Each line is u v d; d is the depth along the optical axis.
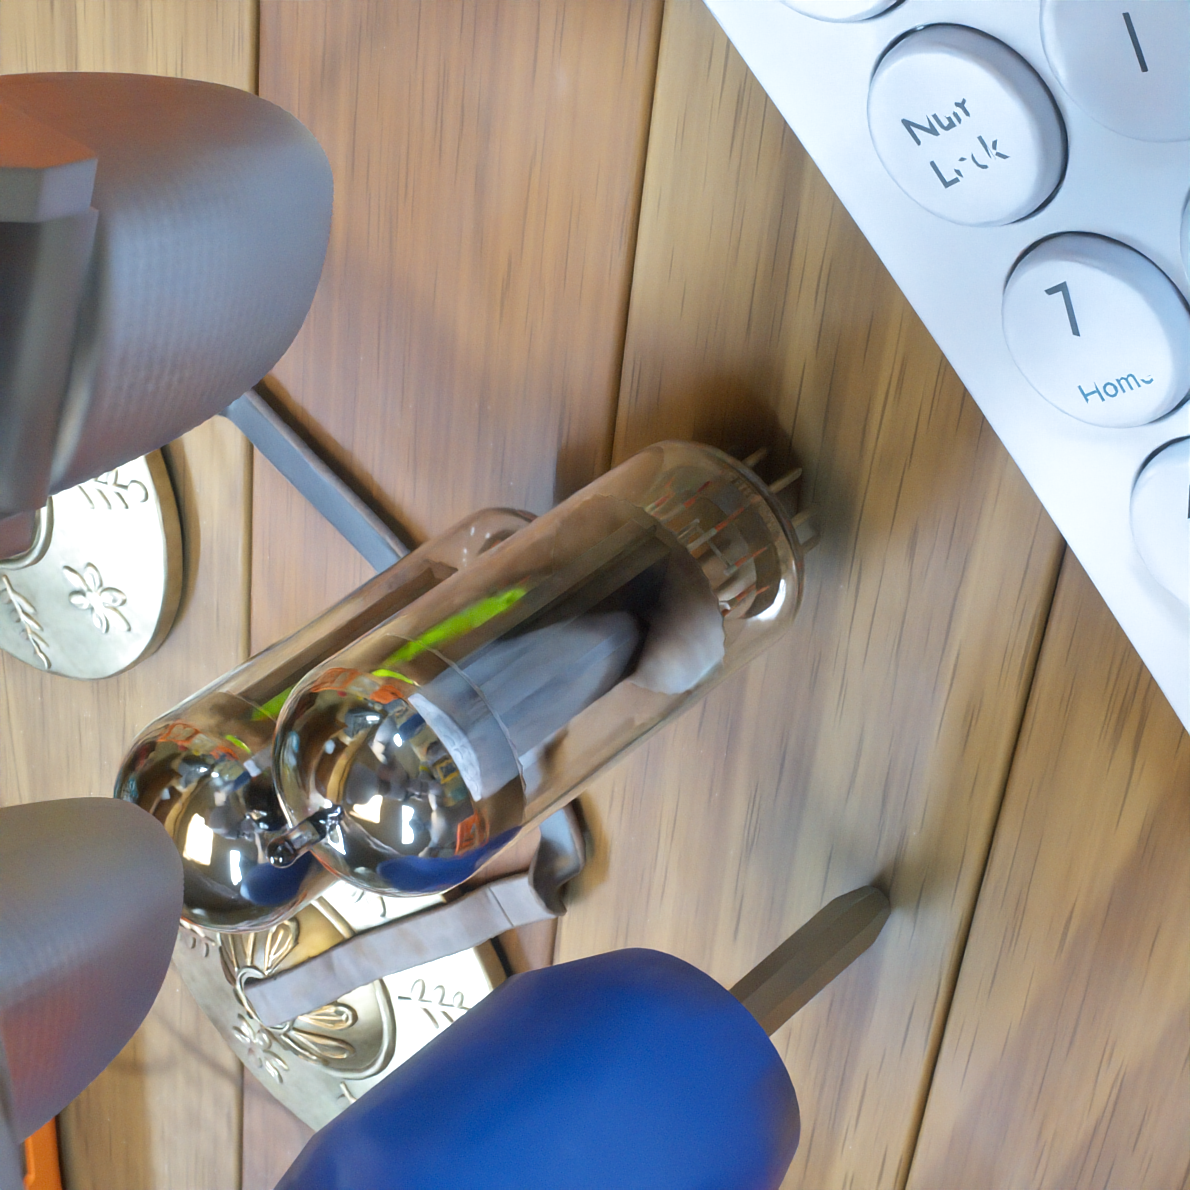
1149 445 0.233
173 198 0.179
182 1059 0.416
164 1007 0.412
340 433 0.323
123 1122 0.438
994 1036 0.297
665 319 0.280
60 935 0.208
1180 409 0.229
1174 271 0.222
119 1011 0.217
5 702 0.401
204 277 0.182
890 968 0.303
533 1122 0.252
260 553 0.344
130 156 0.178
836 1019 0.313
